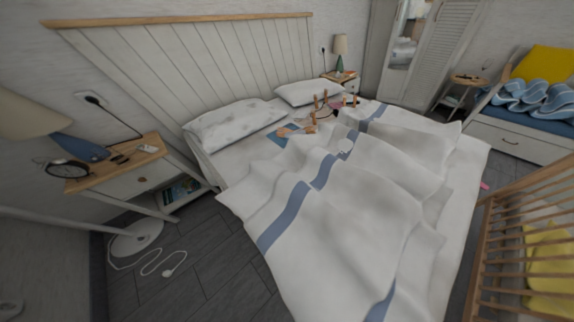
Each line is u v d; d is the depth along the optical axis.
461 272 0.922
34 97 0.657
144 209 0.924
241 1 0.972
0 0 0.528
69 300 0.725
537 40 1.490
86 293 0.789
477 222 1.134
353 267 0.436
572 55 1.353
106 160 0.793
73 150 0.710
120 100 0.829
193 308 0.810
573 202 0.681
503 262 0.584
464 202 0.675
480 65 1.844
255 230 0.577
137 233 1.035
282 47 1.278
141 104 0.865
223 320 0.779
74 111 0.745
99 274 0.884
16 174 0.721
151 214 0.968
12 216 0.774
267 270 0.926
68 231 0.926
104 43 0.691
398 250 0.476
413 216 0.502
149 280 0.891
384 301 0.431
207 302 0.826
